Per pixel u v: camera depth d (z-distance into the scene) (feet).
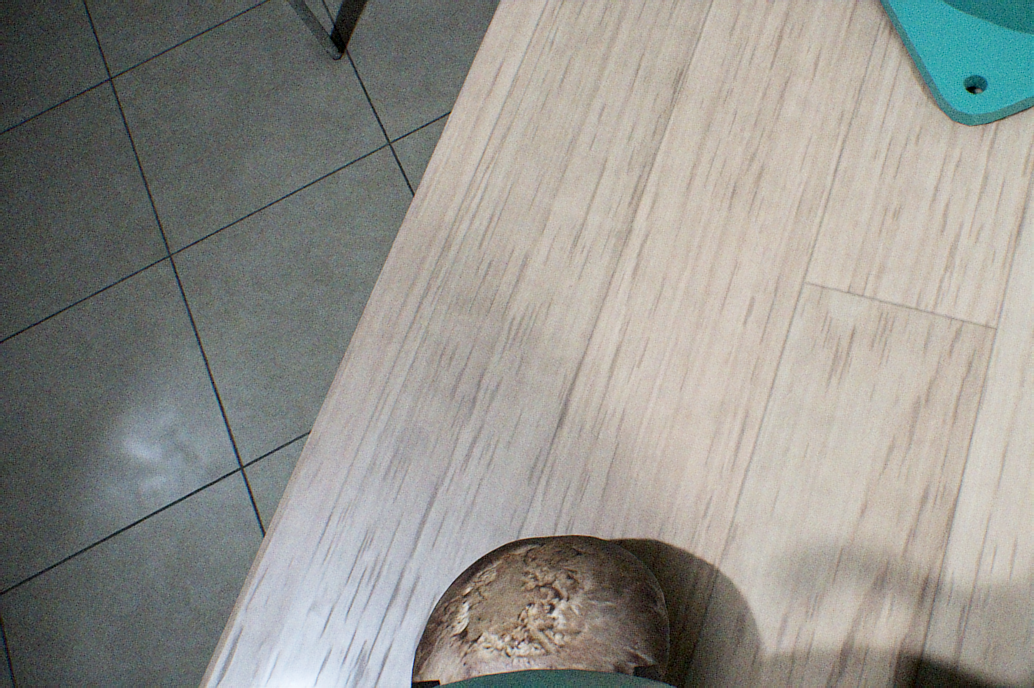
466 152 0.775
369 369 0.720
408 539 0.672
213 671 0.658
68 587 3.815
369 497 0.686
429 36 4.511
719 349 0.690
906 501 0.636
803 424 0.663
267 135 4.440
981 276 0.682
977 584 0.613
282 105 4.487
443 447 0.692
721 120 0.754
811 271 0.701
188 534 3.825
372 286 4.098
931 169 0.716
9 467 4.031
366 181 4.283
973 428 0.647
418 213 0.761
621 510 0.659
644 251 0.724
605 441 0.677
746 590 0.630
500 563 0.577
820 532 0.637
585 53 0.792
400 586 0.661
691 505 0.654
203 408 4.006
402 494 0.684
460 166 0.771
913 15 0.743
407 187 4.244
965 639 0.603
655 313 0.706
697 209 0.730
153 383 4.077
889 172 0.719
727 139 0.747
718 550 0.642
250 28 4.671
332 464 0.698
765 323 0.692
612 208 0.740
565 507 0.665
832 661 0.609
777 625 0.621
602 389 0.691
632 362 0.695
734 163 0.739
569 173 0.755
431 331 0.724
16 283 4.342
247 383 4.019
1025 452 0.637
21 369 4.186
